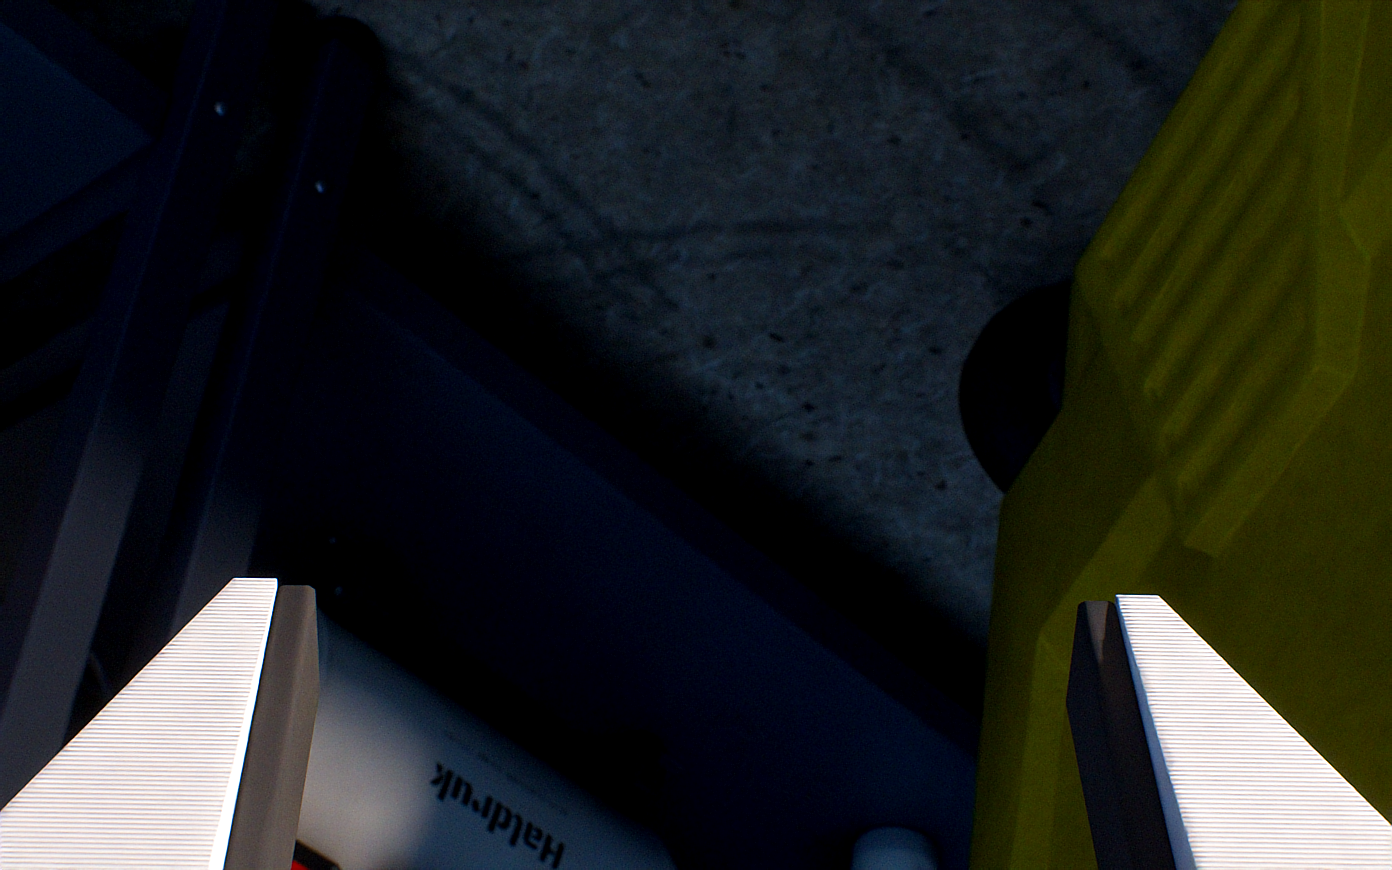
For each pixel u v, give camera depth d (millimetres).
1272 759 137
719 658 2084
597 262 2019
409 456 1936
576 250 2012
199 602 1578
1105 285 1624
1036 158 1889
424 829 1971
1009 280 1985
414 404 1891
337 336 1845
